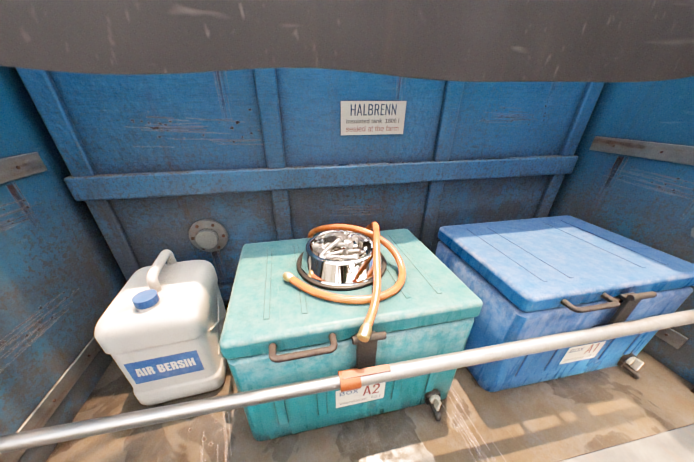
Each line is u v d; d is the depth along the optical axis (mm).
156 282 690
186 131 772
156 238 912
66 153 727
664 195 836
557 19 225
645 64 251
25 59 172
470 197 1079
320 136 850
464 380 830
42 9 163
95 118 716
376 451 661
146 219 874
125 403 768
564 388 806
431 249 1176
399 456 652
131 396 786
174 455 654
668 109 809
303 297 598
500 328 699
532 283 646
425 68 223
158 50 185
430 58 220
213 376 768
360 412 709
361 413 713
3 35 165
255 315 550
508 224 959
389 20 204
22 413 602
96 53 177
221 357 824
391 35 209
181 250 951
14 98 655
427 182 1007
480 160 979
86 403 768
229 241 970
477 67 228
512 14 214
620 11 229
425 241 1125
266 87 741
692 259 791
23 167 654
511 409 751
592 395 787
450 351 654
